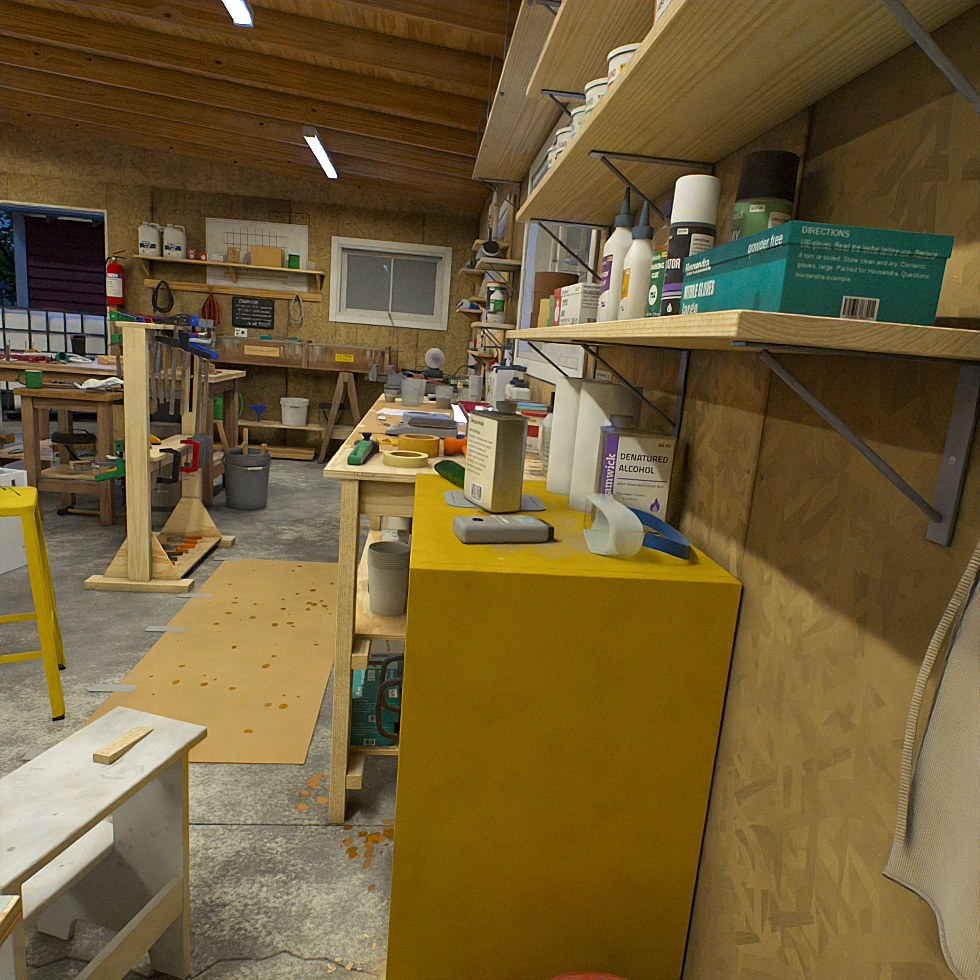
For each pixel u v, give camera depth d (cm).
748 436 95.1
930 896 50.7
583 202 149.0
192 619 288.0
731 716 95.2
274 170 608.3
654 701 95.7
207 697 229.3
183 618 288.2
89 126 588.6
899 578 64.0
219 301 656.0
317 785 190.1
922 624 60.8
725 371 103.6
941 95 62.4
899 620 63.7
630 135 100.9
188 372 367.5
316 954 138.7
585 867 100.1
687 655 94.8
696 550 107.4
